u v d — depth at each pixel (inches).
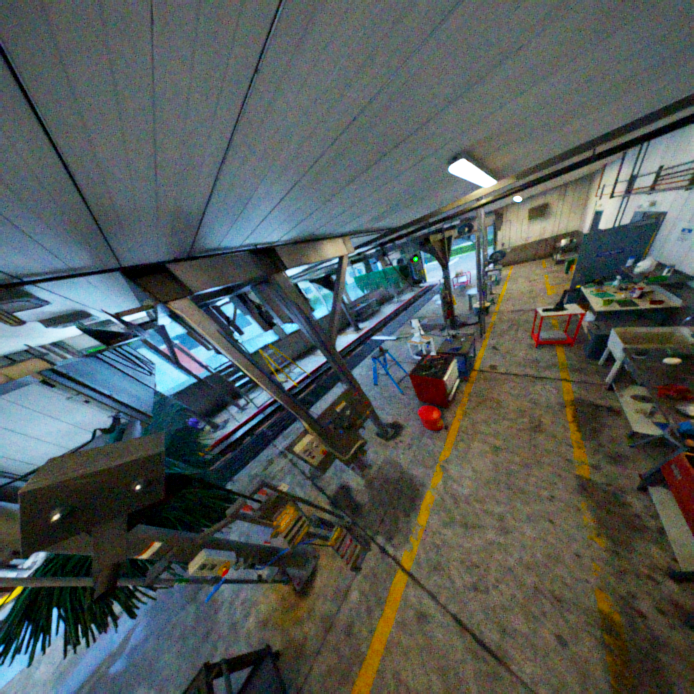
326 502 86.65
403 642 49.78
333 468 100.85
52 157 17.57
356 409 84.74
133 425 62.72
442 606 52.85
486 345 159.32
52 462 24.09
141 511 33.76
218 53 14.39
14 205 21.01
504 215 343.55
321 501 87.71
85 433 142.61
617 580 48.42
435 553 62.21
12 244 26.74
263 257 53.01
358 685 46.50
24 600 42.92
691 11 26.50
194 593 71.93
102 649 65.93
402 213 97.56
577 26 22.68
